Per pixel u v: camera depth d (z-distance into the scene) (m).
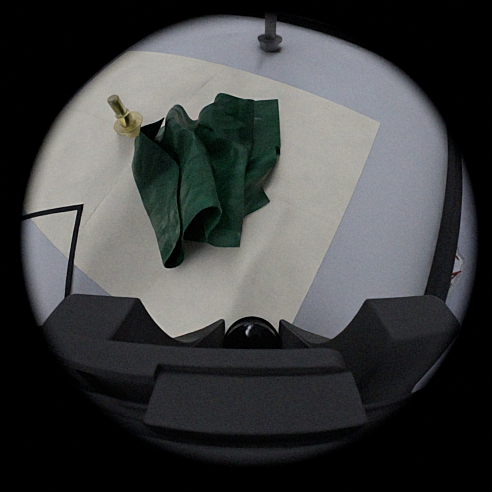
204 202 0.111
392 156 0.194
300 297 0.156
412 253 0.164
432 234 0.168
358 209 0.177
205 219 0.132
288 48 0.253
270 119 0.194
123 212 0.181
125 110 0.181
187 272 0.164
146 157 0.162
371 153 0.195
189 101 0.222
